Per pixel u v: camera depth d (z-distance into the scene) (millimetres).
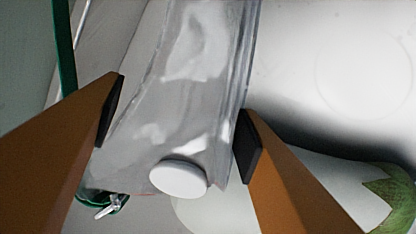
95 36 243
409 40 214
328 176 223
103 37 253
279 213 87
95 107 97
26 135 73
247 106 277
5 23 178
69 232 438
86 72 264
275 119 272
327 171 226
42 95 254
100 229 408
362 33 225
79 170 82
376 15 217
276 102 267
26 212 53
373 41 224
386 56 224
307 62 247
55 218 61
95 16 227
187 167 114
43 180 61
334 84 245
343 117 251
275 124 274
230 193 222
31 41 207
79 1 215
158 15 278
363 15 221
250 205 221
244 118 129
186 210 235
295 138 271
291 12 238
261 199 100
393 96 231
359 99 242
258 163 110
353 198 216
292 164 103
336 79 243
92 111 94
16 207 53
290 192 87
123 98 322
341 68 239
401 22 212
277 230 85
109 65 289
